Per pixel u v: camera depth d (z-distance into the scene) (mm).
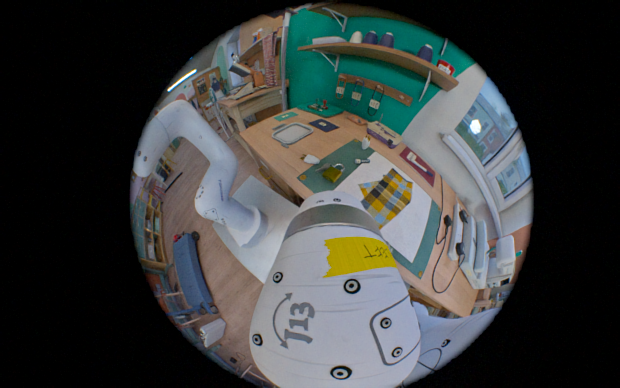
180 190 836
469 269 164
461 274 201
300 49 175
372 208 276
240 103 447
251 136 370
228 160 178
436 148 372
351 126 464
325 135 401
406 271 218
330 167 300
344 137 409
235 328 345
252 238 298
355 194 291
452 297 158
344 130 437
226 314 407
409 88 254
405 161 395
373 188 304
